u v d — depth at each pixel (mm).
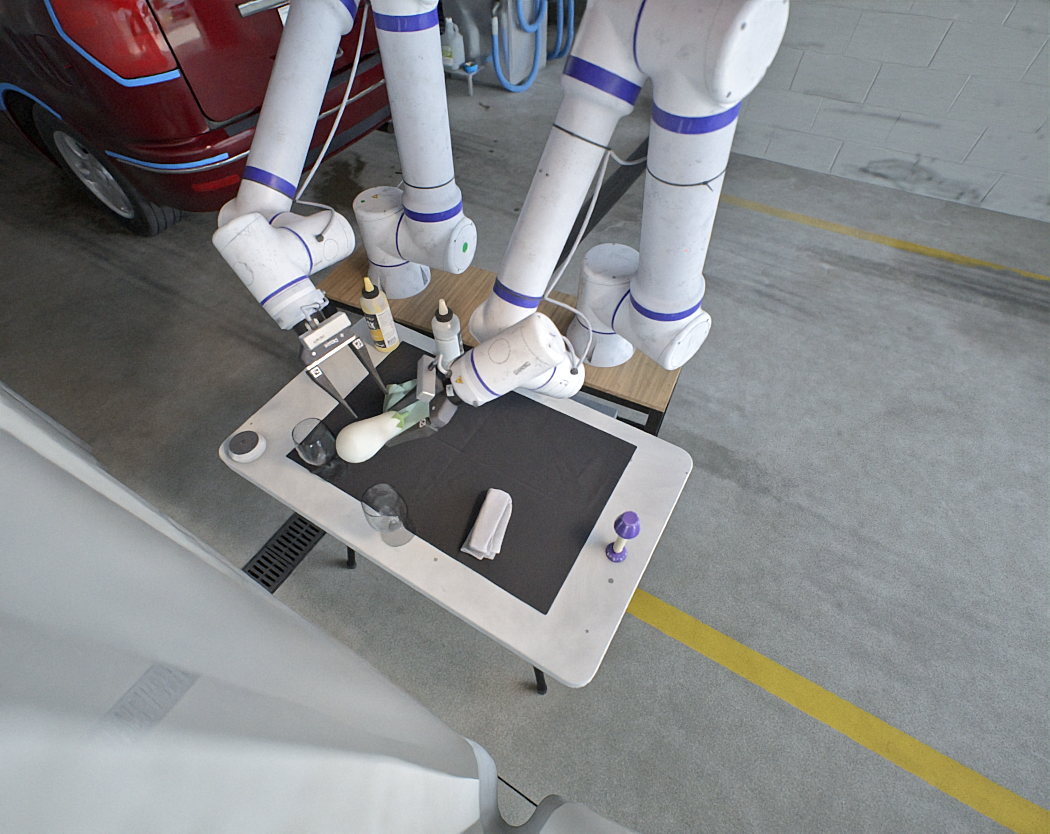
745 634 1575
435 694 1493
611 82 759
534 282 957
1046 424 2023
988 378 2171
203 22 2033
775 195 3066
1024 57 2447
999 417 2048
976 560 1700
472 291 1597
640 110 3804
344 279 1648
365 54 2724
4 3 1916
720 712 1450
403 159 1214
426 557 985
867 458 1946
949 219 2873
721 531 1781
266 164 985
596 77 757
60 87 2112
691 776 1362
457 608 926
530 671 1525
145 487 1936
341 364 1297
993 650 1535
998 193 2848
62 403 2197
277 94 973
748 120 3217
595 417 1179
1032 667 1506
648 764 1380
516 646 884
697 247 939
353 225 2968
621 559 965
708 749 1397
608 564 969
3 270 2774
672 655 1543
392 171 3335
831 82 2876
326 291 1614
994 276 2569
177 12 1959
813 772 1363
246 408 2159
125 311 2553
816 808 1318
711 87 668
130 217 2823
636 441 1137
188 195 2391
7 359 2364
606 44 735
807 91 2960
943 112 2729
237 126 2292
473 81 4154
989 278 2560
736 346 2316
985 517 1791
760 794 1337
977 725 1421
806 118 3053
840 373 2206
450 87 4136
